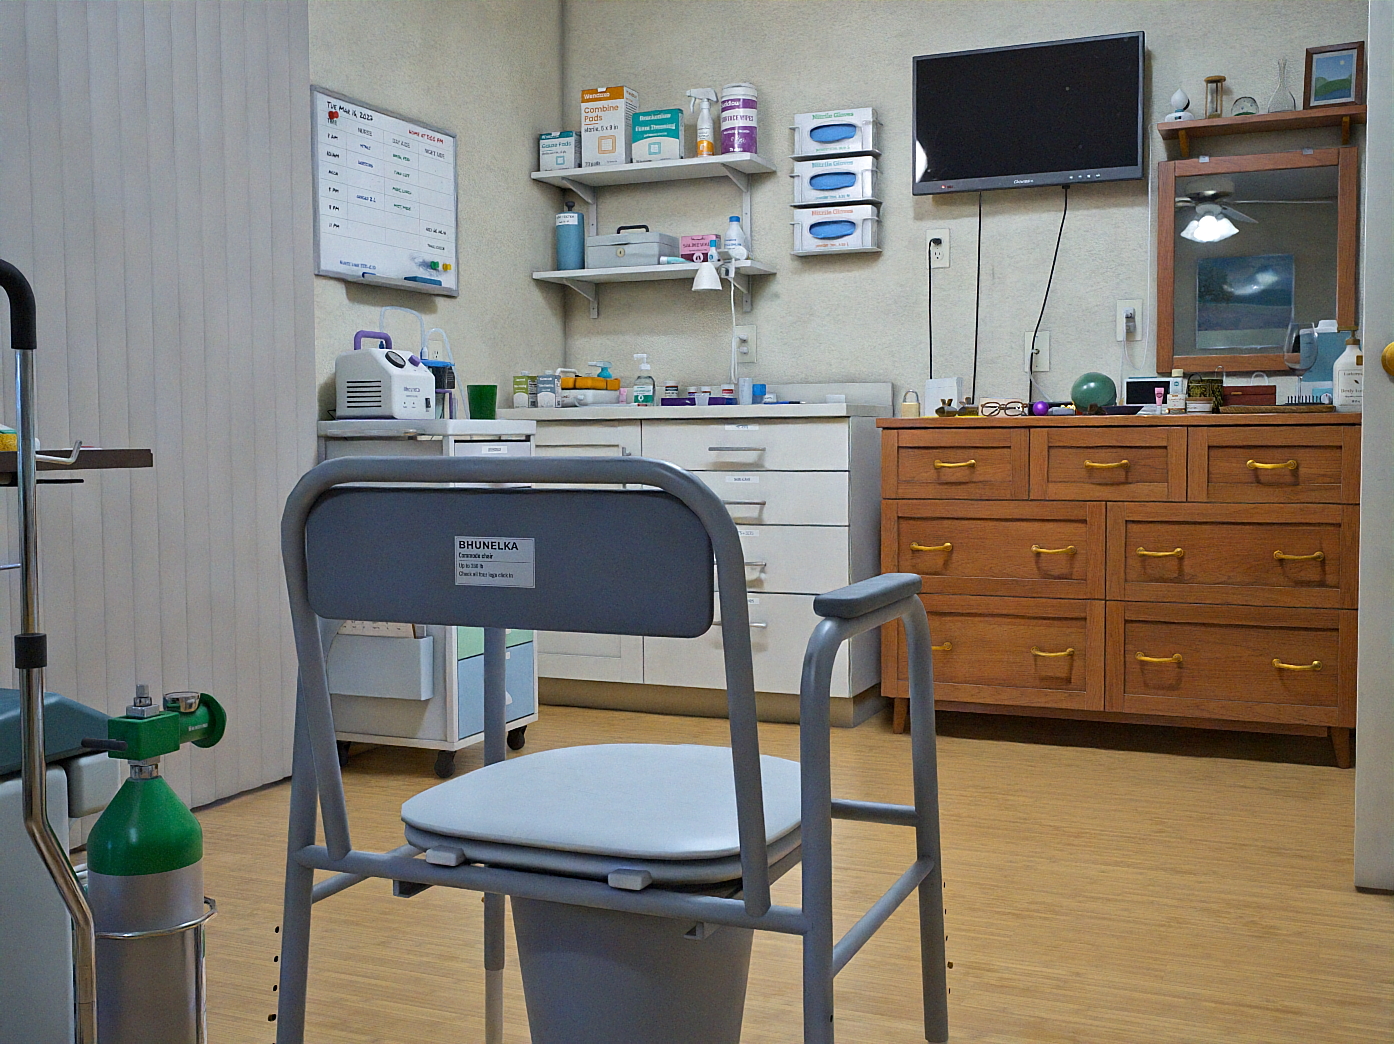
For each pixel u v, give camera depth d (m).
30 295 1.335
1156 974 2.196
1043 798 3.258
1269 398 3.694
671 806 1.323
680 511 1.115
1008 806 3.191
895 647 3.903
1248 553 3.545
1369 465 2.539
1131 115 3.940
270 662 3.376
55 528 2.800
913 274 4.313
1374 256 2.519
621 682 4.331
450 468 1.172
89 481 2.875
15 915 1.514
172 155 3.067
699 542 1.110
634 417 4.170
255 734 3.331
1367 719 2.561
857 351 4.394
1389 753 2.549
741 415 4.039
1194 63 3.973
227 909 2.528
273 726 3.388
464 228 4.218
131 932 1.428
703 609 1.112
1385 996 2.104
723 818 1.285
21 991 1.523
